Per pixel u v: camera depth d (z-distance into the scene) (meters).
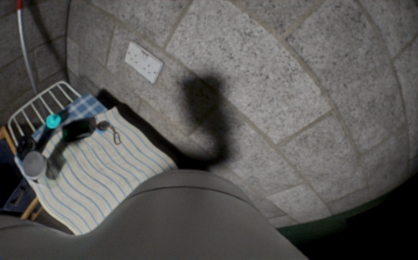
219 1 0.266
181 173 0.066
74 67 0.618
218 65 0.375
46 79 0.548
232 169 0.611
